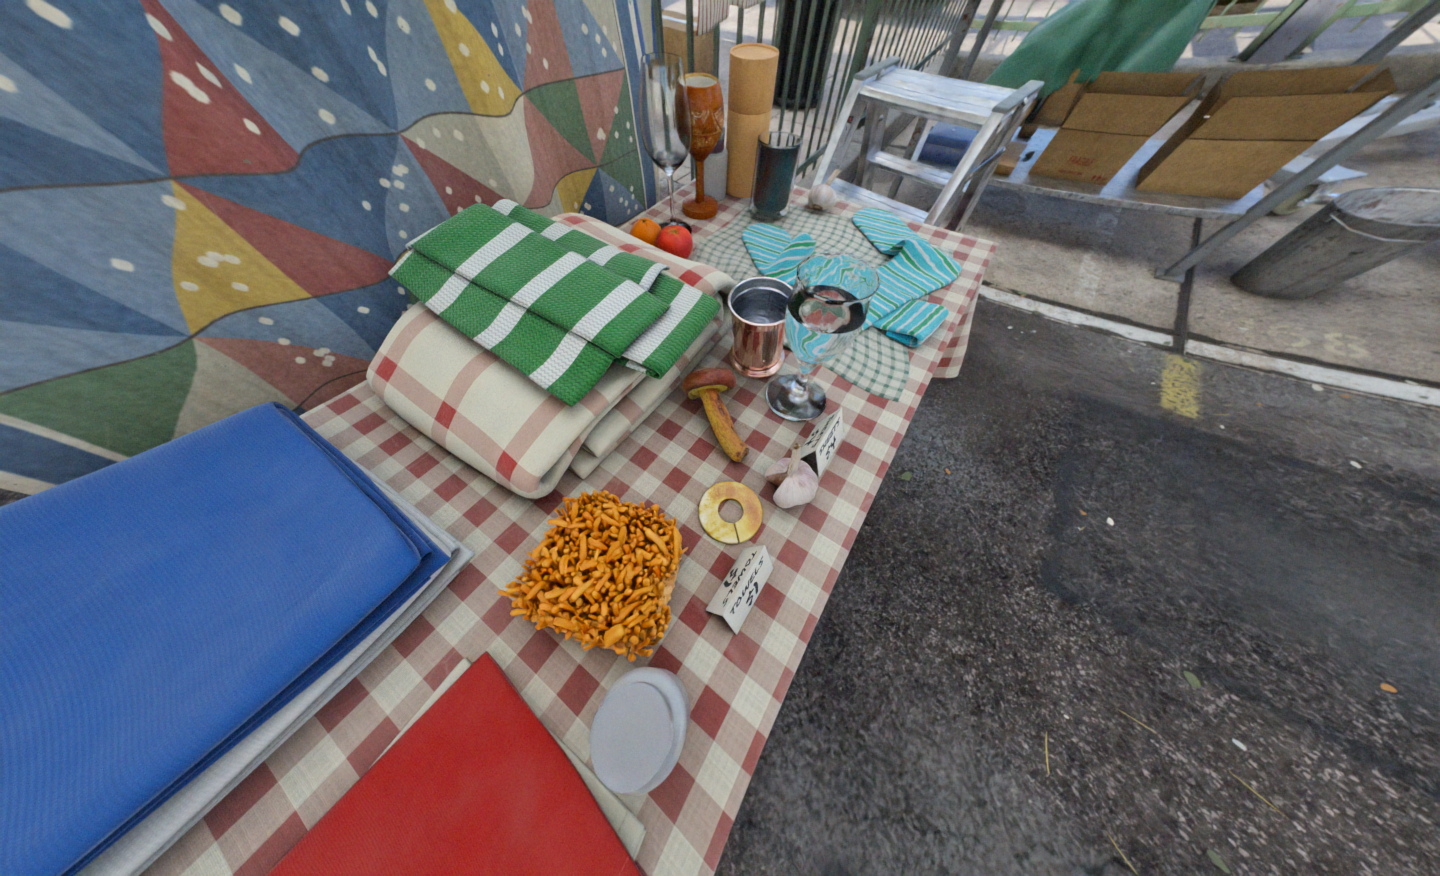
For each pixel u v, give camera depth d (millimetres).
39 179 371
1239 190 1699
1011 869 795
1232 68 2816
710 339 528
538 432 368
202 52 383
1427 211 1632
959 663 963
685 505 407
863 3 1695
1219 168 1681
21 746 270
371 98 461
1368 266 1618
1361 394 1465
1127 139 1724
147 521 342
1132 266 1903
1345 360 1548
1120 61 2548
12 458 415
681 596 356
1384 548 1172
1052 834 823
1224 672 989
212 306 454
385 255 519
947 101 1041
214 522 342
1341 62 2696
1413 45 2681
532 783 282
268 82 419
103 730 268
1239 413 1415
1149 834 837
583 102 653
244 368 483
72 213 384
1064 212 2193
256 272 459
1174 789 873
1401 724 967
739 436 459
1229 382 1493
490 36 514
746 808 816
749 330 436
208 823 287
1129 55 2456
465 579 363
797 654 332
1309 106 1535
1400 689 1001
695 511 404
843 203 786
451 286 431
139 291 414
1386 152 2338
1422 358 1548
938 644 984
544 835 269
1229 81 1696
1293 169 2003
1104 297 1779
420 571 327
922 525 1159
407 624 340
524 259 436
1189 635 1026
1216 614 1056
